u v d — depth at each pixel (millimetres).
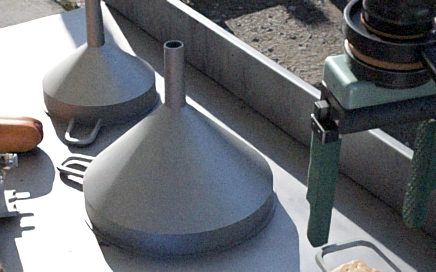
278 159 1007
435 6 666
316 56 3075
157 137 897
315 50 3108
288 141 1033
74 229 927
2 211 937
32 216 946
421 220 796
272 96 1047
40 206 959
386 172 921
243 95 1096
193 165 889
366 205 937
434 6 666
